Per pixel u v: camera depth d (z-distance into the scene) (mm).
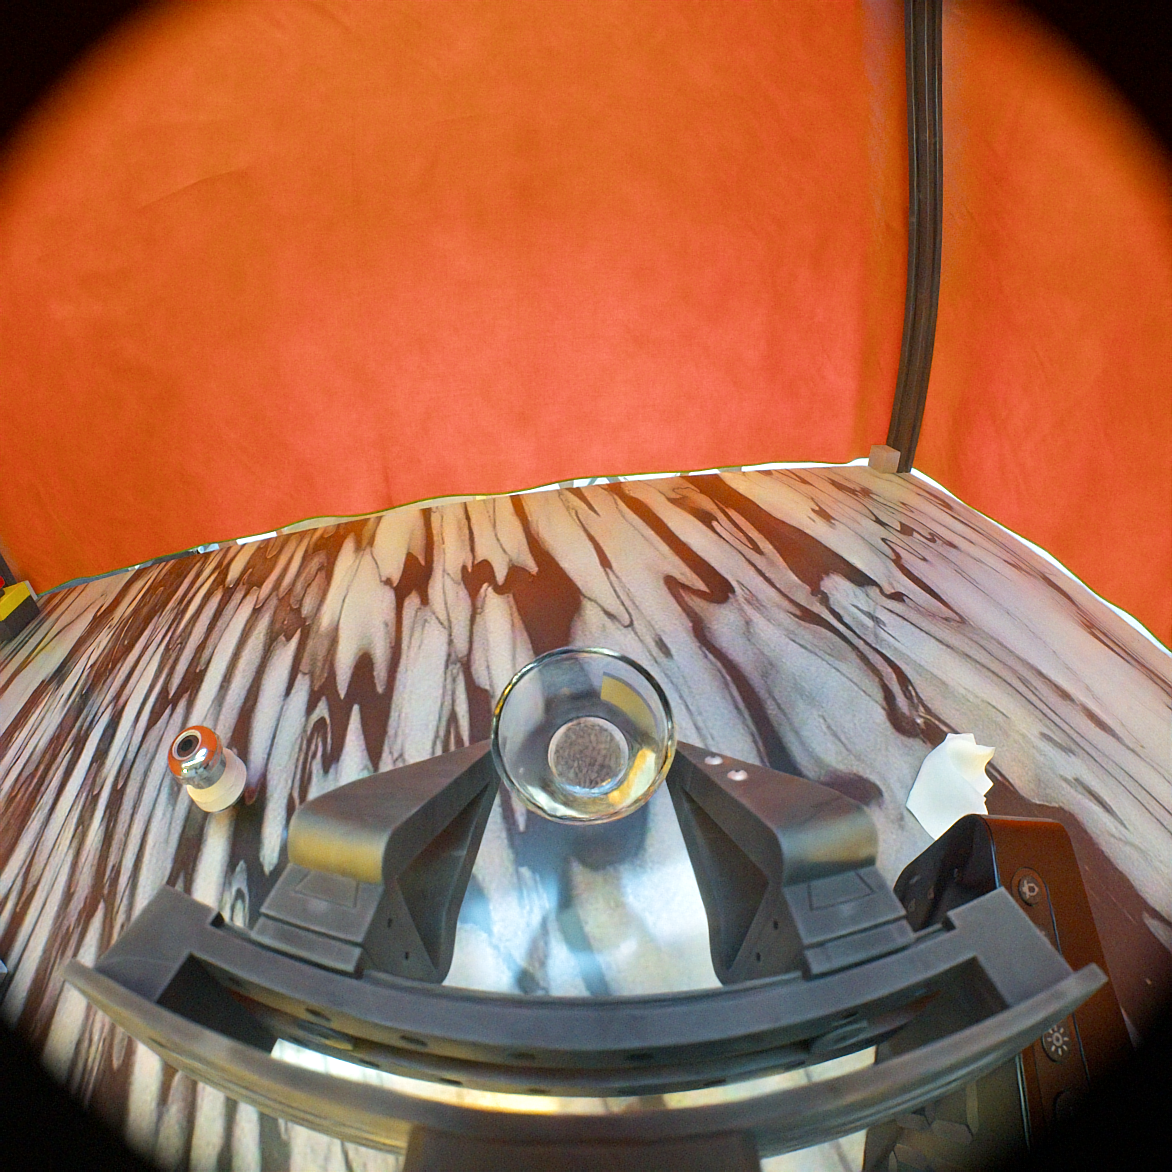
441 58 244
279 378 409
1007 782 177
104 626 324
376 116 269
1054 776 167
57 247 199
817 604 339
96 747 198
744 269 452
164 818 171
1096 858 114
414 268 386
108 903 115
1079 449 323
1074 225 217
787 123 341
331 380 416
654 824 199
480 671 292
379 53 223
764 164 372
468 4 205
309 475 480
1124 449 255
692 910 160
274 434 439
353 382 424
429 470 515
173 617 341
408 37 221
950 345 486
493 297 412
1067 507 358
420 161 317
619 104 314
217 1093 65
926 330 481
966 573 368
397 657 303
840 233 436
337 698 268
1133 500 253
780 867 59
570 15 235
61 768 173
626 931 154
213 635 319
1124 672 216
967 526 459
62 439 314
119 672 268
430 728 251
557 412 511
